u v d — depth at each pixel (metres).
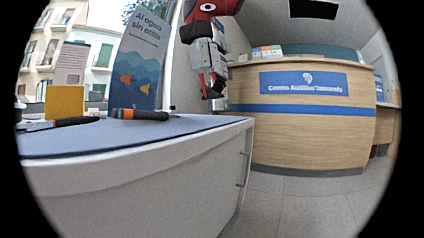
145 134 0.114
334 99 0.527
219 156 0.241
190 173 0.164
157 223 0.100
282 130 0.830
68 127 0.086
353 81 0.362
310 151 0.666
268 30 2.020
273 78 0.854
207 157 0.202
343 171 0.411
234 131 0.232
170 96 0.738
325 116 0.590
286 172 0.802
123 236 0.051
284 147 0.814
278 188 0.653
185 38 0.285
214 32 0.706
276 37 2.220
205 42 0.294
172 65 0.731
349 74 0.384
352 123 0.397
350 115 0.413
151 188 0.105
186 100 0.866
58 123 0.069
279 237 0.234
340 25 0.644
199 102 0.998
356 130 0.358
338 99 0.499
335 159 0.492
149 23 0.302
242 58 1.084
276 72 0.833
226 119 0.307
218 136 0.176
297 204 0.419
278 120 0.851
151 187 0.106
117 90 0.284
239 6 0.245
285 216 0.364
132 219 0.073
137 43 0.296
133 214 0.077
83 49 0.172
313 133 0.659
